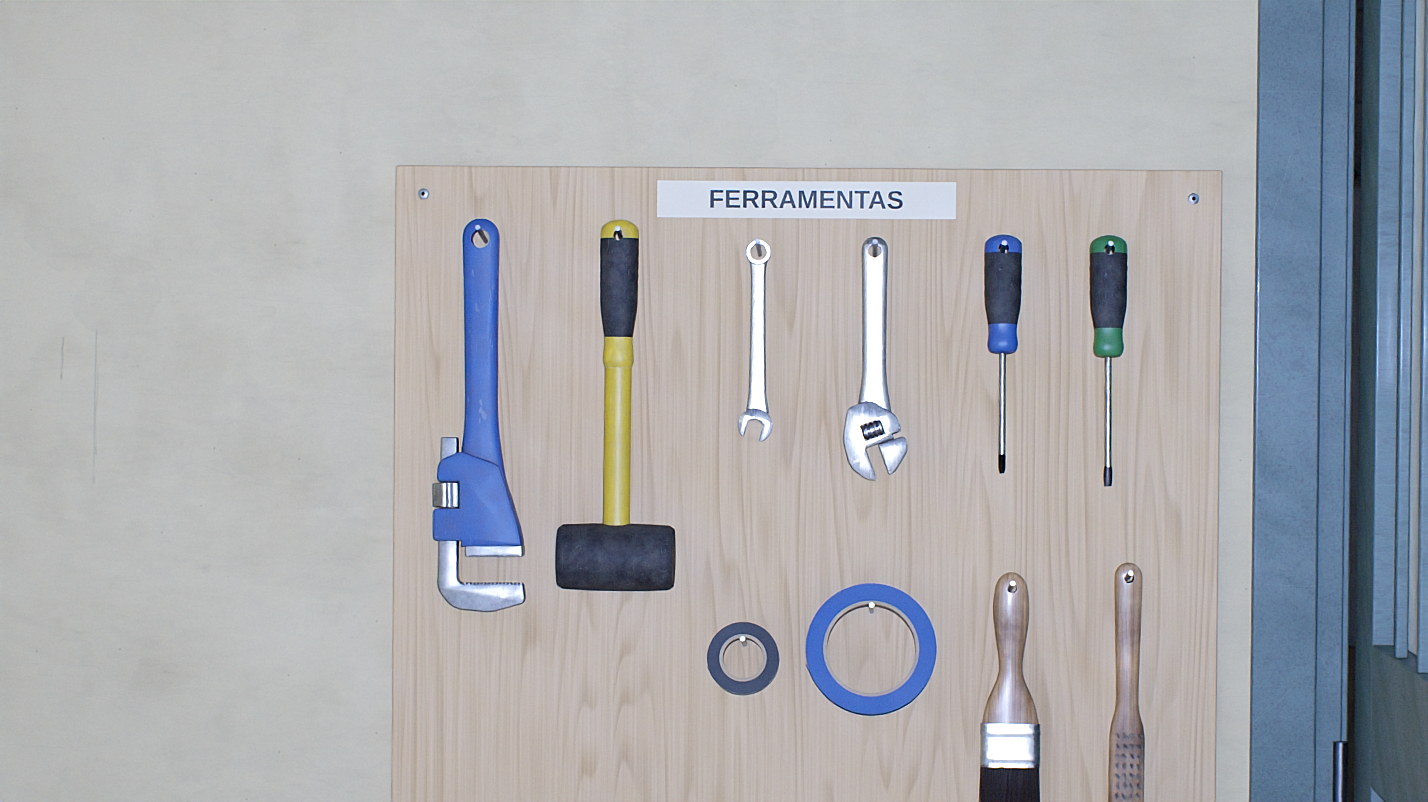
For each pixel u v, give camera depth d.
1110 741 2.811
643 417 2.863
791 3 2.867
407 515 2.874
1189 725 2.846
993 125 2.860
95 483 2.903
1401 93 2.607
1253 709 2.850
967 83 2.861
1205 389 2.840
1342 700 2.896
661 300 2.861
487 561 2.872
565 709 2.871
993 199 2.846
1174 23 2.852
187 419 2.898
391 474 2.890
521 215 2.865
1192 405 2.841
